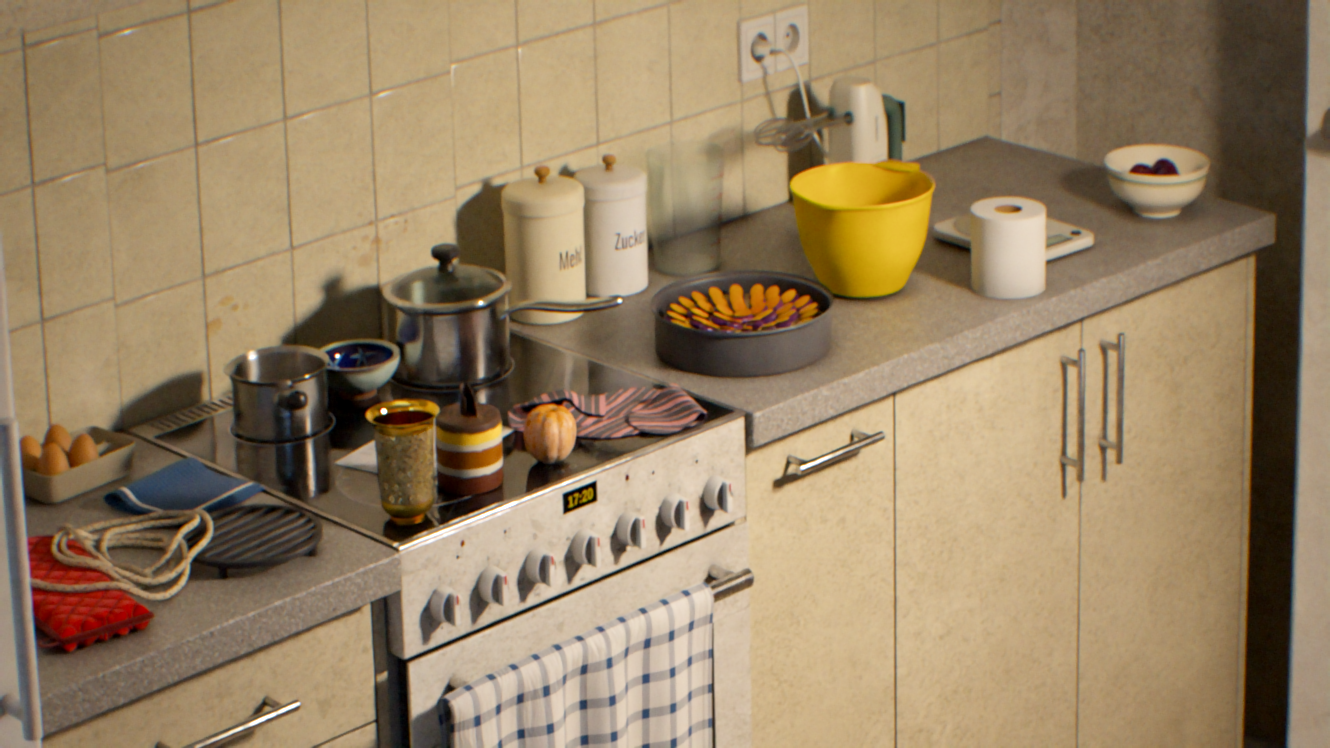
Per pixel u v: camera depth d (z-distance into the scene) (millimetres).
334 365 4601
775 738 4698
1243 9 5452
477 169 4848
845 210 4778
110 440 4386
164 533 4172
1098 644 5178
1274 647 5729
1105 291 4941
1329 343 5181
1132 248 5059
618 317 4839
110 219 4415
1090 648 5165
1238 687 5472
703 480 4447
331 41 4609
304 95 4597
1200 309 5183
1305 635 5349
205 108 4484
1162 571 5255
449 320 4557
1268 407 5615
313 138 4625
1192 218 5188
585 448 4371
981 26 5549
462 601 4191
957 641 4934
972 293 4887
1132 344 5079
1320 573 5302
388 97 4703
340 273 4712
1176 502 5243
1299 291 5507
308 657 4071
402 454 4124
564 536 4291
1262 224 5185
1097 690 5201
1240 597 5423
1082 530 5088
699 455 4431
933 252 5064
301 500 4246
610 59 4983
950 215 5228
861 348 4687
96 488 4318
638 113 5047
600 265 4904
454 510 4196
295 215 4633
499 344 4611
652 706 4371
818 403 4554
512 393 4565
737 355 4584
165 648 3864
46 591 3941
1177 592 5296
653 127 5078
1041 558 5032
